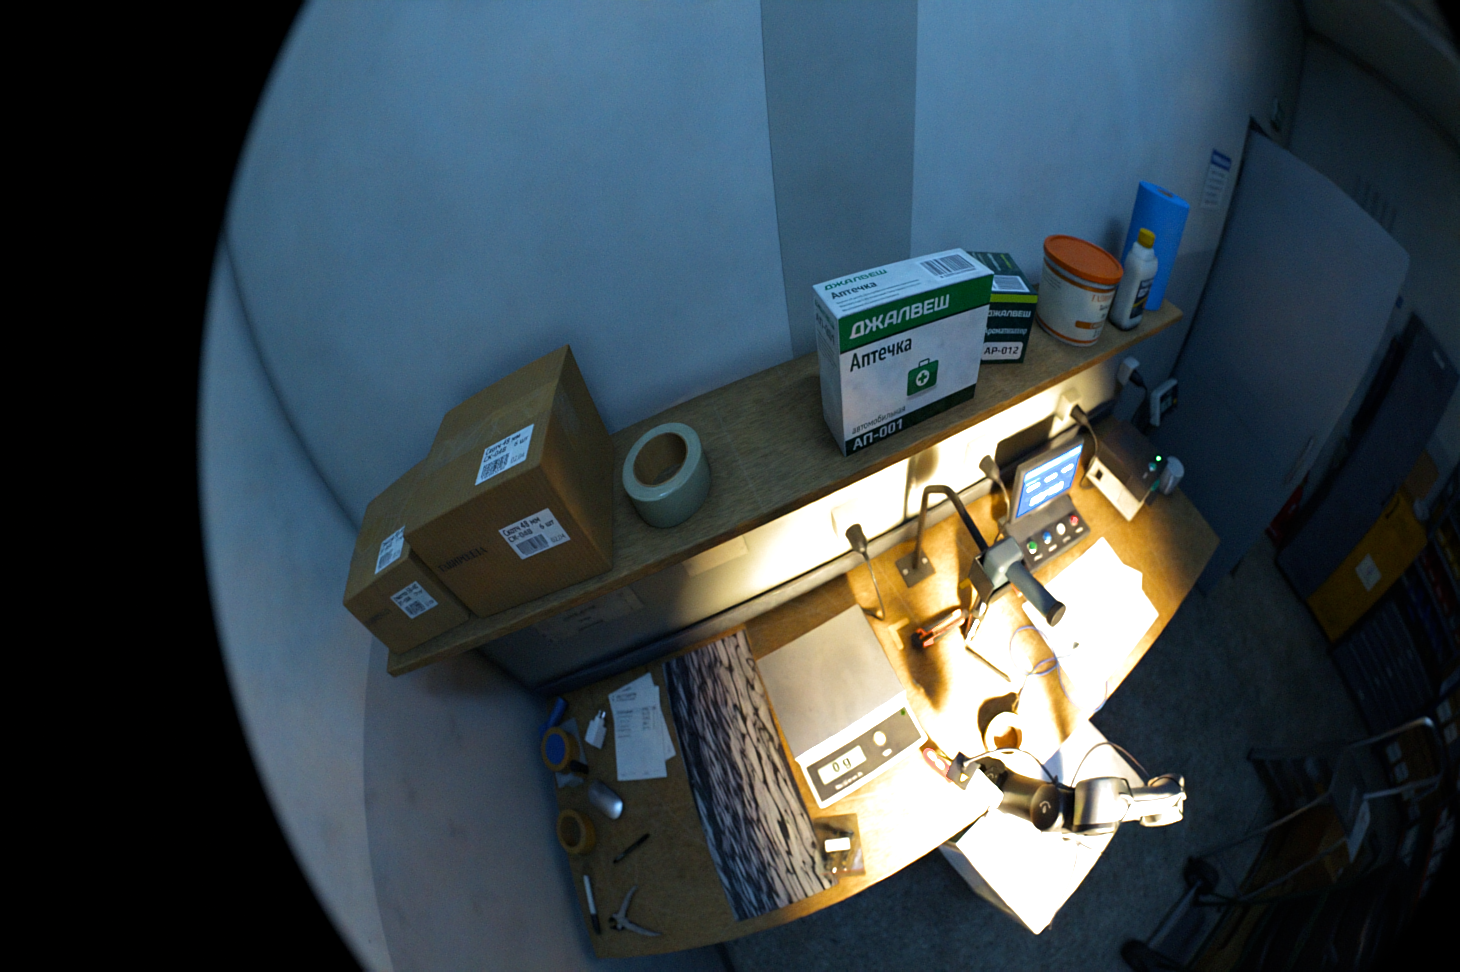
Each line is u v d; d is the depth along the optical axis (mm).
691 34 309
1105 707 1532
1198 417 1680
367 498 281
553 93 261
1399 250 402
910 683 889
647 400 548
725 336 561
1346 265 693
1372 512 997
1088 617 961
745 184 451
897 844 651
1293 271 966
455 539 255
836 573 1057
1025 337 590
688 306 506
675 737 774
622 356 490
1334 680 1157
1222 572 1659
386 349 245
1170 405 1597
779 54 370
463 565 274
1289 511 1826
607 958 369
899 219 587
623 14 254
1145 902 874
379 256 189
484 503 261
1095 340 658
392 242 198
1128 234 747
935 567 1087
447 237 257
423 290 261
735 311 547
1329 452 1518
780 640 955
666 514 417
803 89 410
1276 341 1144
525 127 262
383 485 302
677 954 645
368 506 251
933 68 459
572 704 775
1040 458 1013
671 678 865
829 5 353
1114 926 846
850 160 496
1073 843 621
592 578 382
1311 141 1048
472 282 308
